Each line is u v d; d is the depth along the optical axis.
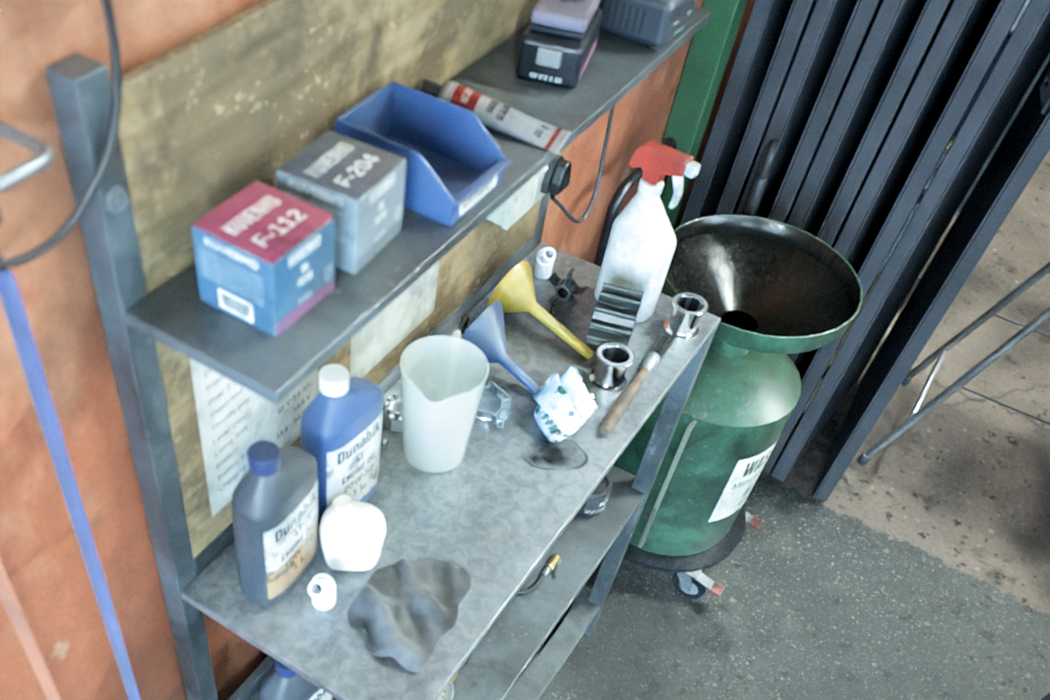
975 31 1.906
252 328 0.828
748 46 1.914
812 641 2.256
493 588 1.191
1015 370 2.894
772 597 2.329
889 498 2.548
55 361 0.845
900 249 1.995
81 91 0.684
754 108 1.982
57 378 0.857
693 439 1.956
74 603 1.052
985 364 2.285
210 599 1.160
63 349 0.846
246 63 0.815
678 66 1.931
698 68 1.939
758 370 1.931
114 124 0.710
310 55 0.882
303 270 0.806
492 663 1.592
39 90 0.696
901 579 2.382
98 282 0.826
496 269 1.535
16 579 0.947
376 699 1.088
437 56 1.069
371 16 0.931
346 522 1.138
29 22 0.663
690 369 1.598
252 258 0.772
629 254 1.448
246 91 0.832
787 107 1.945
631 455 2.104
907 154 2.025
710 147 2.087
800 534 2.456
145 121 0.750
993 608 2.341
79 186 0.753
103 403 0.928
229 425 1.077
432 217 0.939
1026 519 2.525
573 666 2.182
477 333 1.361
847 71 1.843
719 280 1.943
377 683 1.101
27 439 0.863
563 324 1.511
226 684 1.519
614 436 1.364
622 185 1.751
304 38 0.863
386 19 0.954
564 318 1.520
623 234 1.437
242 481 1.027
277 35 0.831
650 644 2.228
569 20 1.068
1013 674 2.227
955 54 1.811
